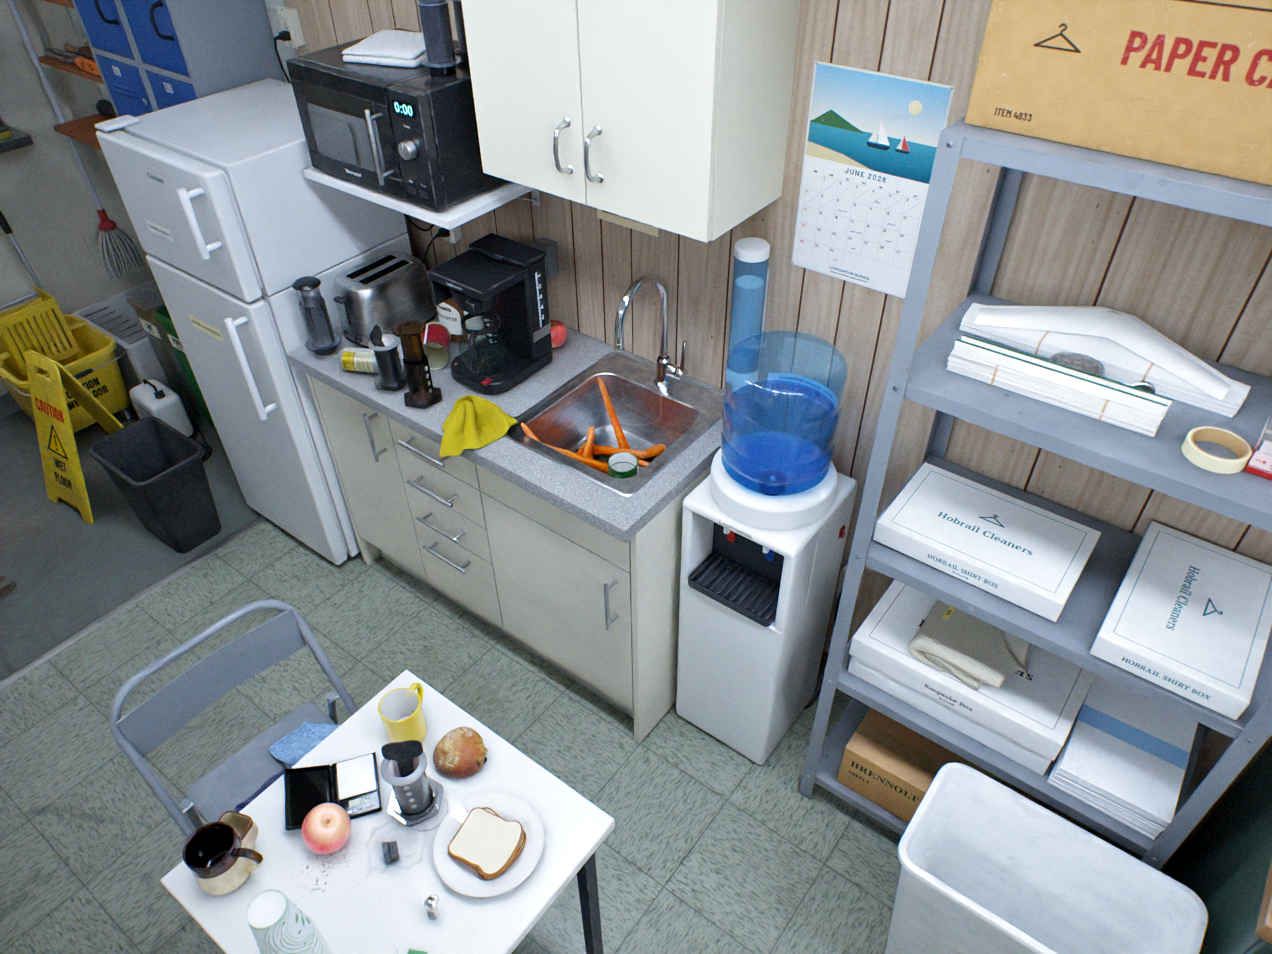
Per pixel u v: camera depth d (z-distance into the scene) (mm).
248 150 2299
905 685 2022
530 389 2404
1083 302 1685
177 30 2541
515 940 1480
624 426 2529
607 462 2278
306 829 1558
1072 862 1764
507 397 2377
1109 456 1382
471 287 2177
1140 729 1912
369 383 2435
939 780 1806
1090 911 1798
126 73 2855
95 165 3787
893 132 1730
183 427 3690
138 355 3747
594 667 2513
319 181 2336
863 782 2301
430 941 1478
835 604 2584
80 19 2850
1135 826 1809
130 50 2762
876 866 2318
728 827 2405
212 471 3585
